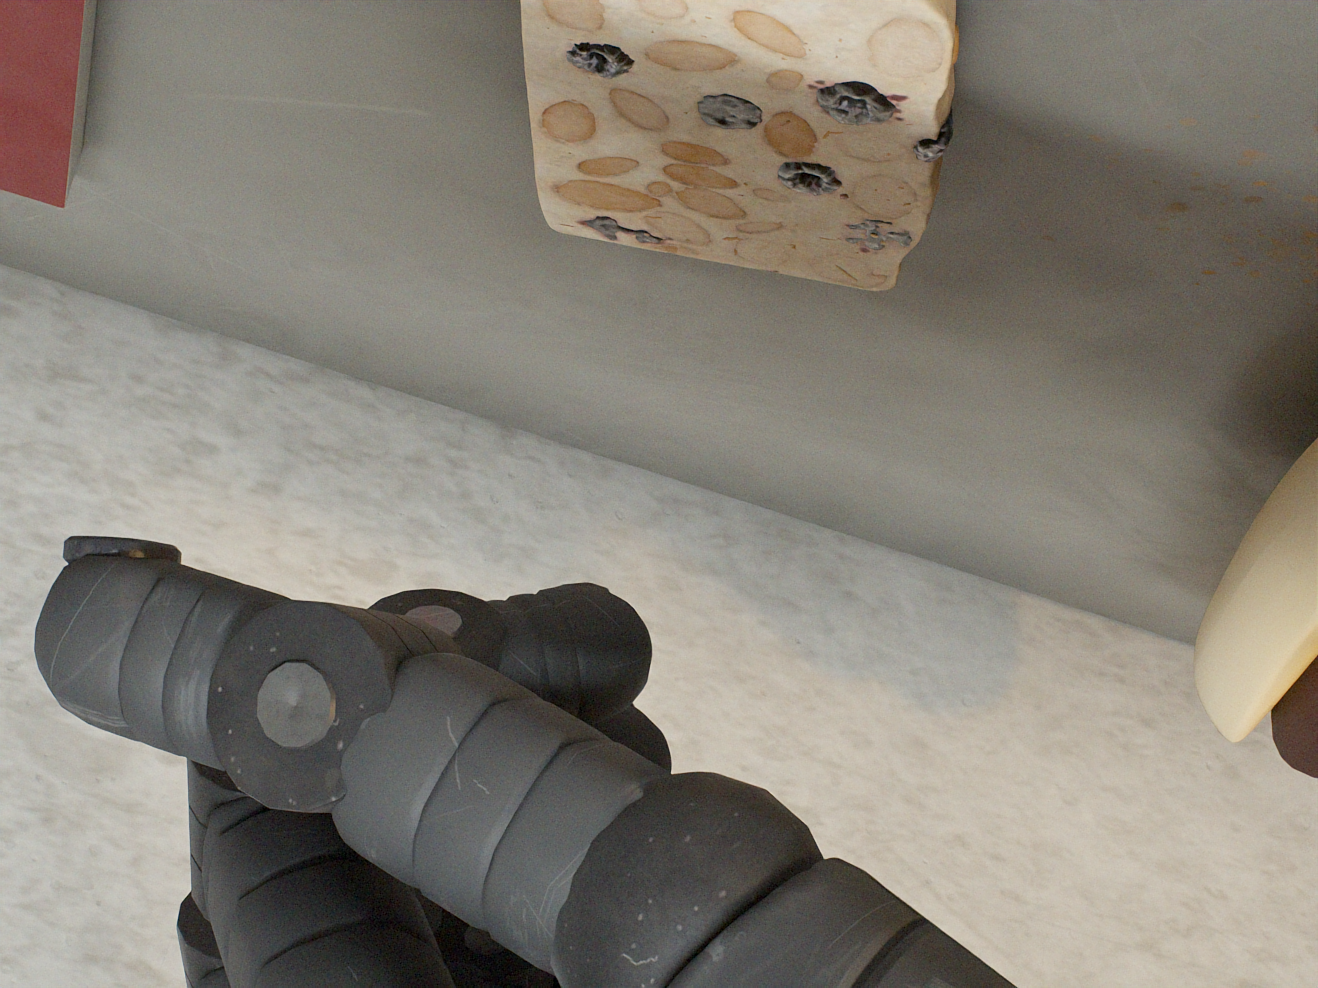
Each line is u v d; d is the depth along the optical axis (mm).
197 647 213
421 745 204
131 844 538
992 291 471
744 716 590
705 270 487
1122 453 528
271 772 208
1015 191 434
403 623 217
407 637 213
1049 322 478
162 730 217
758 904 192
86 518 553
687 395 546
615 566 589
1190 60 385
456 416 586
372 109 454
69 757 539
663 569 593
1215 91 392
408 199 485
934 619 612
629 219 439
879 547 612
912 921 194
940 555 605
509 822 200
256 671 210
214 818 227
